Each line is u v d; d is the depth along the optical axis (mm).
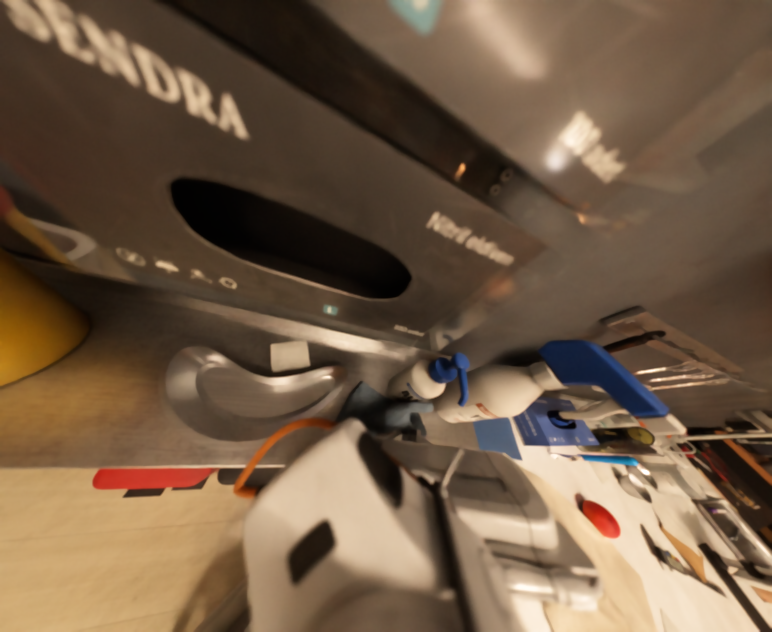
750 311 228
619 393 138
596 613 287
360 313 138
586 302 223
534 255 92
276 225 119
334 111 60
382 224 81
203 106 54
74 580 514
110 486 443
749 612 401
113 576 538
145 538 594
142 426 164
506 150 60
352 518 64
